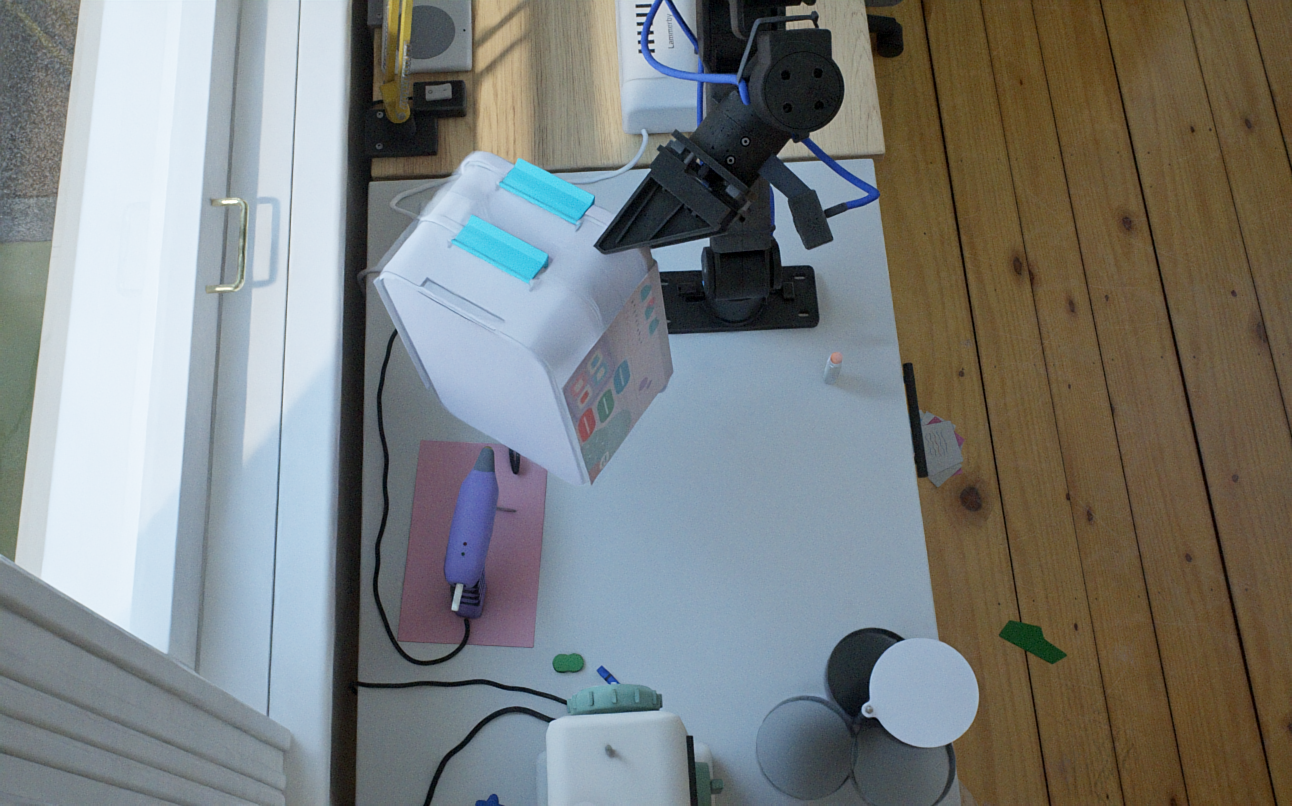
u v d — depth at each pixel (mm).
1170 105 2553
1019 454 2293
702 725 1376
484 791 1351
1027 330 2378
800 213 1046
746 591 1428
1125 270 2424
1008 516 2253
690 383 1514
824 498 1466
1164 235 2450
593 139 1647
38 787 661
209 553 1191
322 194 1325
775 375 1519
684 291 1536
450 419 1496
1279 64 2589
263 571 1186
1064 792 2090
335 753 1400
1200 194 2482
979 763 2105
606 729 1095
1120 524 2249
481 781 1354
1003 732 2123
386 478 1466
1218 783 2097
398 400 1504
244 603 1175
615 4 1682
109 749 748
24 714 643
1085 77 2574
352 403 1587
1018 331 2377
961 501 2262
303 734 1135
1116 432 2309
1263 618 2193
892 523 1457
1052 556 2228
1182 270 2425
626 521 1455
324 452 1227
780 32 952
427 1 1703
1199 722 2131
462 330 1075
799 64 958
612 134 1650
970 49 2595
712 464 1479
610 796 1075
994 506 2259
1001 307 2394
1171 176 2496
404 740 1368
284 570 1186
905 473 1478
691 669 1397
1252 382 2346
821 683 1393
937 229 2451
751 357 1527
